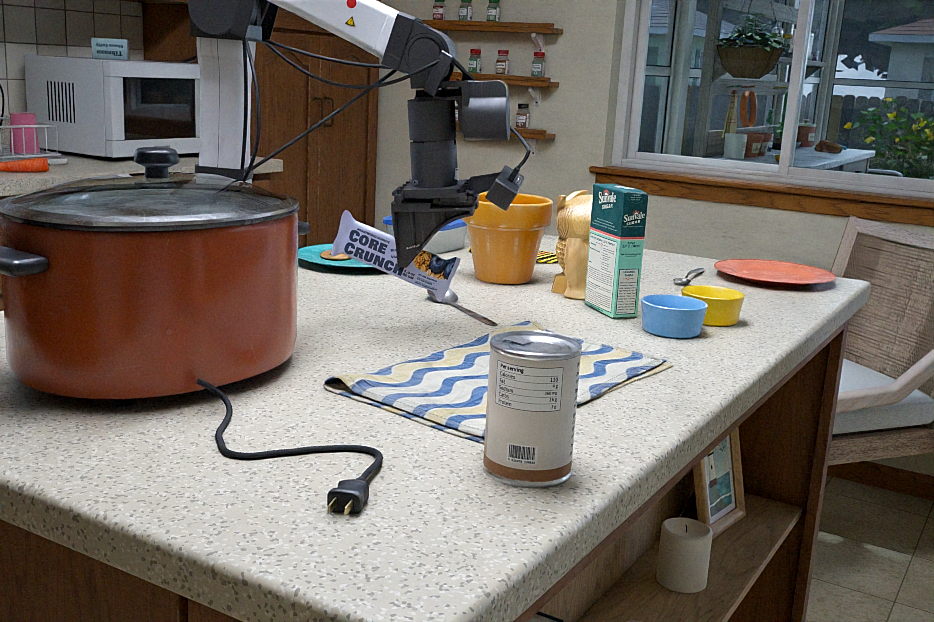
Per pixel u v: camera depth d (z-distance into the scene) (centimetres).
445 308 139.7
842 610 246.6
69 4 320.3
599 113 350.7
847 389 246.8
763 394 120.3
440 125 119.6
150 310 91.5
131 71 290.5
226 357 97.4
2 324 120.1
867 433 248.2
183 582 69.1
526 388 79.6
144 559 70.8
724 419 106.6
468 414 96.6
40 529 76.6
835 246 317.9
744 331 136.0
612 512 81.5
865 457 246.5
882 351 274.4
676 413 101.5
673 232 344.5
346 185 382.0
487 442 83.3
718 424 104.9
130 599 77.4
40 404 94.4
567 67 353.8
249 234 96.9
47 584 82.7
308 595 63.7
